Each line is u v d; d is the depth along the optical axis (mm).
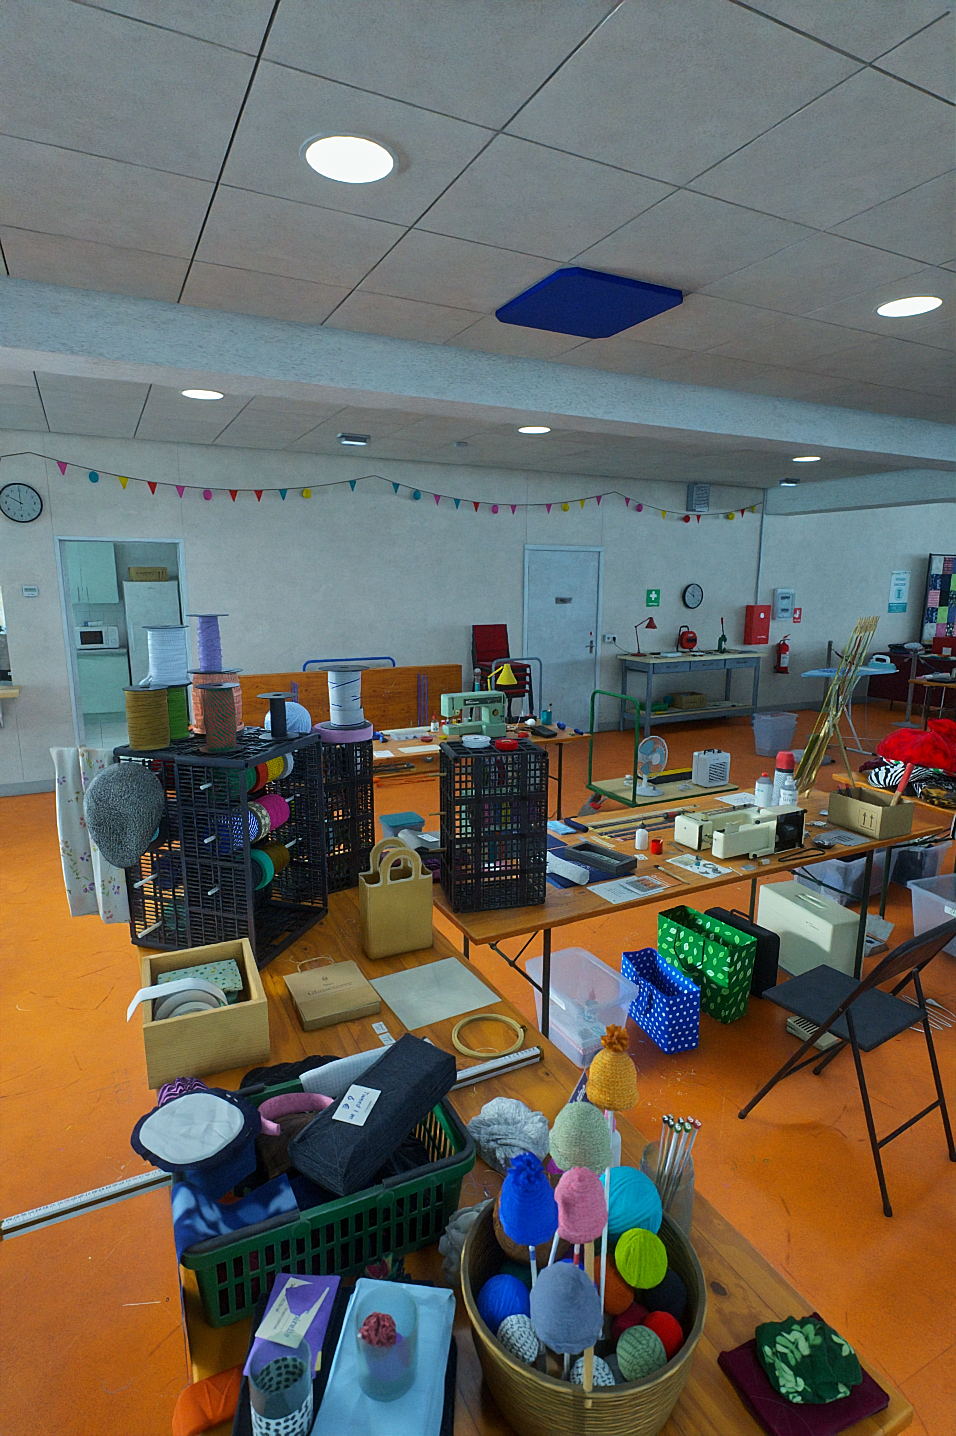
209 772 1913
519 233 2470
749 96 1765
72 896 2117
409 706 7378
